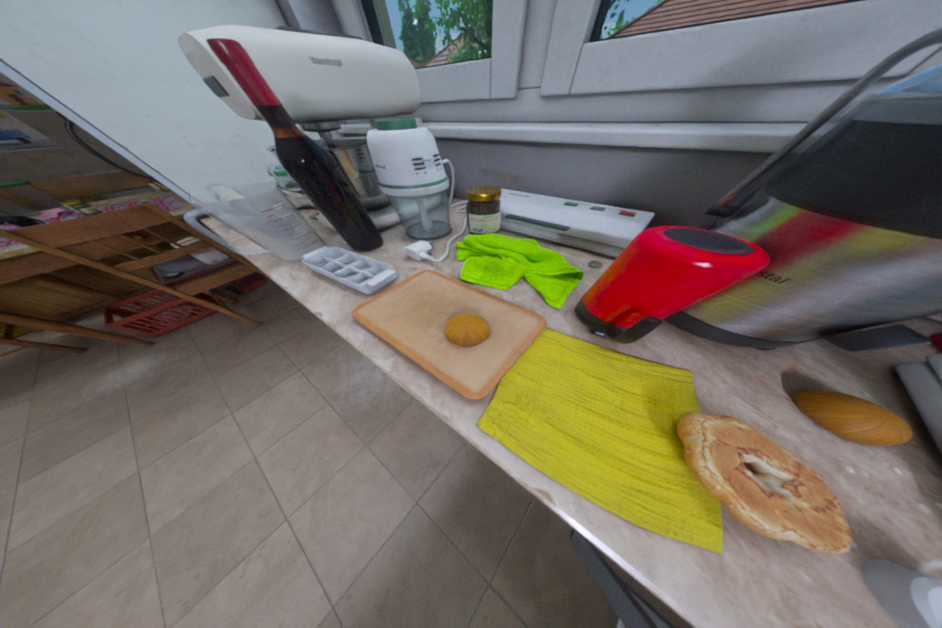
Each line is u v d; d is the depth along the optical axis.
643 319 0.170
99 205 1.136
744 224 0.174
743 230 0.173
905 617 0.108
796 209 0.141
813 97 0.270
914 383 0.188
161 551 0.650
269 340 1.237
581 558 0.556
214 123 0.504
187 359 1.159
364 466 0.787
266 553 0.640
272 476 0.775
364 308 0.277
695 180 0.324
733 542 0.133
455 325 0.221
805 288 0.152
